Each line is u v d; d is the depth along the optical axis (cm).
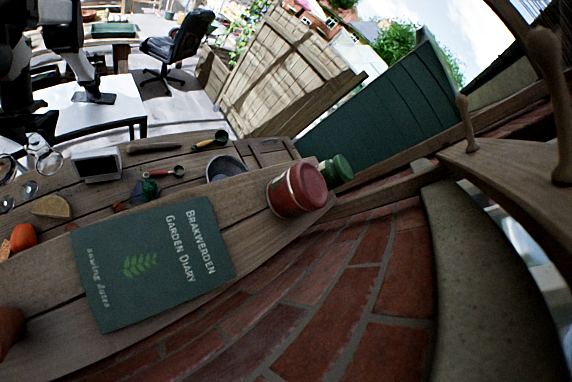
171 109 171.7
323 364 10.9
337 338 12.9
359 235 32.7
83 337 13.1
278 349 15.8
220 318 29.1
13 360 7.4
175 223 20.5
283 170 36.2
